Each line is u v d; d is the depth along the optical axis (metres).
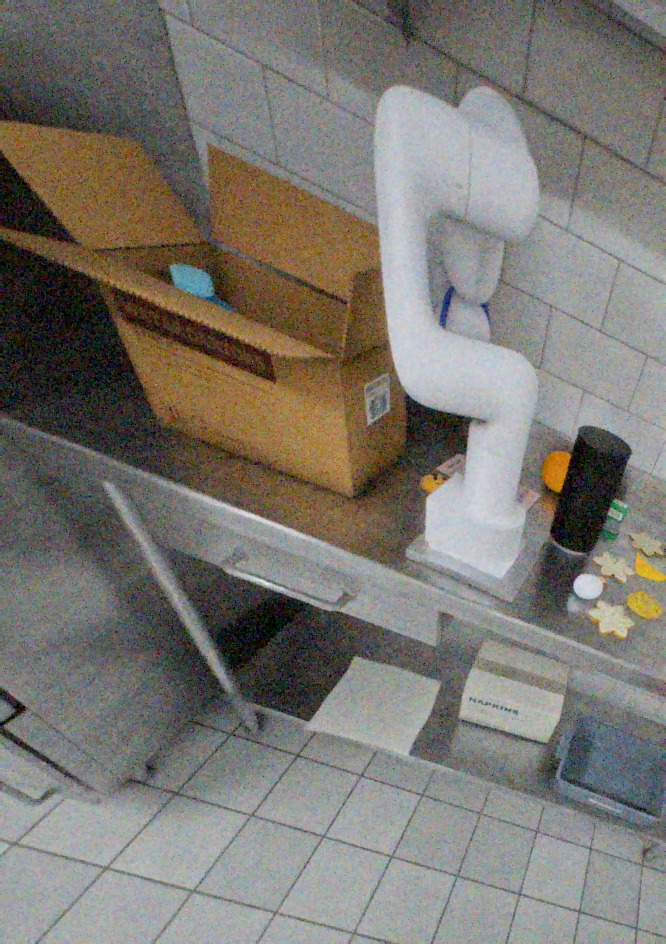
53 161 0.480
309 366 0.556
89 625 0.795
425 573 0.651
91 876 0.967
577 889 1.319
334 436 0.622
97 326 0.651
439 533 0.644
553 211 0.674
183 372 0.582
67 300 0.609
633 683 0.719
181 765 1.155
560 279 0.733
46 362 0.611
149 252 0.557
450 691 1.337
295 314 0.684
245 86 0.636
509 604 0.674
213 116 0.665
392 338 0.456
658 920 1.348
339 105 0.633
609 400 0.855
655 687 0.717
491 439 0.547
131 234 0.541
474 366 0.476
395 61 0.594
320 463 0.656
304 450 0.644
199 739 1.208
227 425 0.630
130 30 0.574
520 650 1.318
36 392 0.612
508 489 0.609
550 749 1.336
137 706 0.955
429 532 0.658
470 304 0.654
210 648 0.970
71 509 0.703
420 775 1.364
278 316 0.690
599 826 1.472
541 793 1.236
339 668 1.253
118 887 0.971
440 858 1.238
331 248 0.636
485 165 0.437
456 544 0.651
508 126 0.452
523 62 0.576
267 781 1.204
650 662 0.708
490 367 0.484
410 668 1.337
